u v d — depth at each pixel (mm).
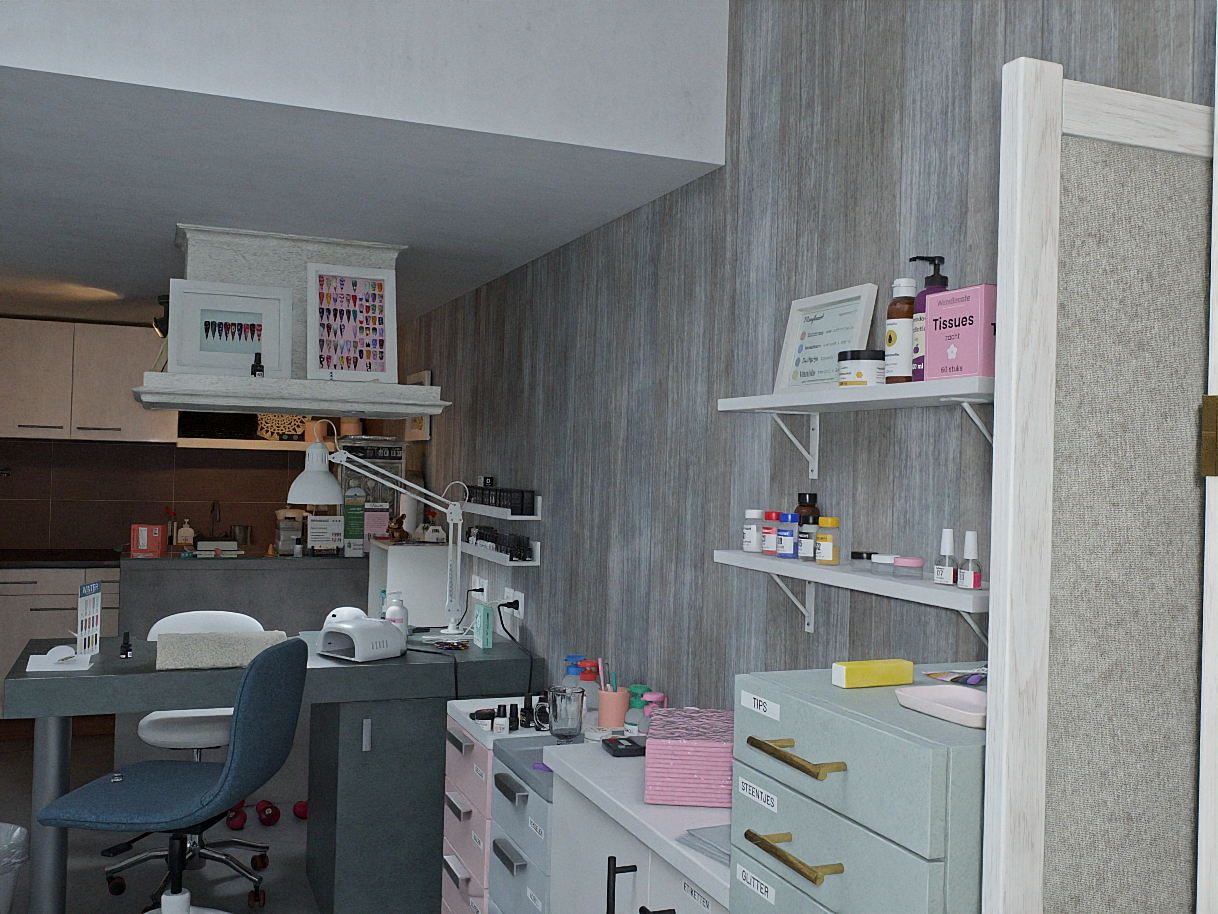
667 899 1560
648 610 2761
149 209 3079
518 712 2738
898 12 1892
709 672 2453
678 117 2418
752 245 2333
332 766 3355
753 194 2335
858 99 1993
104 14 2006
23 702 2937
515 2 2285
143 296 4830
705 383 2512
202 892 3629
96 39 2001
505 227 3186
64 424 5694
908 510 1827
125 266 4051
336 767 3286
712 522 2461
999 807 822
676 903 1533
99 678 3003
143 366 5829
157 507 6180
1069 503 851
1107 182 864
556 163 2486
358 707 3280
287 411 3645
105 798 2847
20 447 5934
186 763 3189
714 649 2435
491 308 4131
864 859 1072
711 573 2458
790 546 1959
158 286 4522
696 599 2522
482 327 4236
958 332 1526
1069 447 851
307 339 3331
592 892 1817
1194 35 1347
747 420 2330
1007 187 834
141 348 5825
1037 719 830
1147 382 879
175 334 3231
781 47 2247
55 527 5995
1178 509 891
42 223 3314
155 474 6176
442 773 3371
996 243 1654
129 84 2029
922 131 1823
